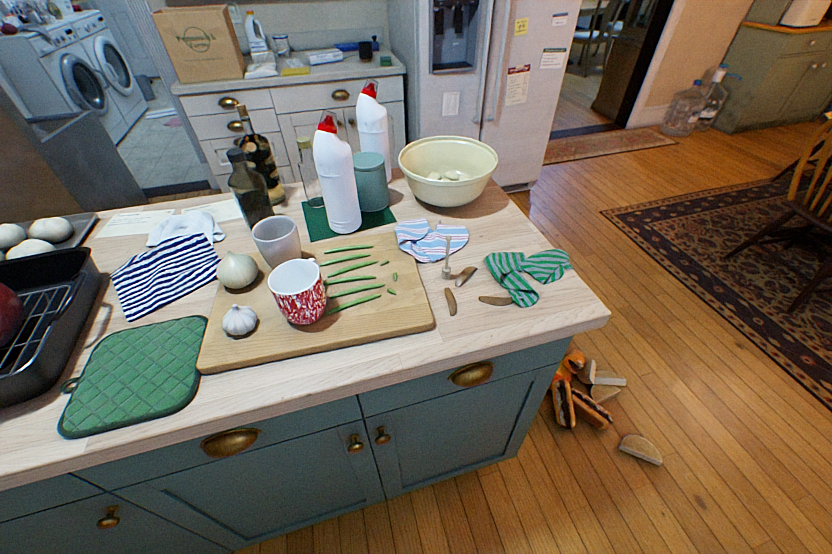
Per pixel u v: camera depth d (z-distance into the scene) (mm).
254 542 1033
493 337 619
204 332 625
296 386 556
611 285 1937
